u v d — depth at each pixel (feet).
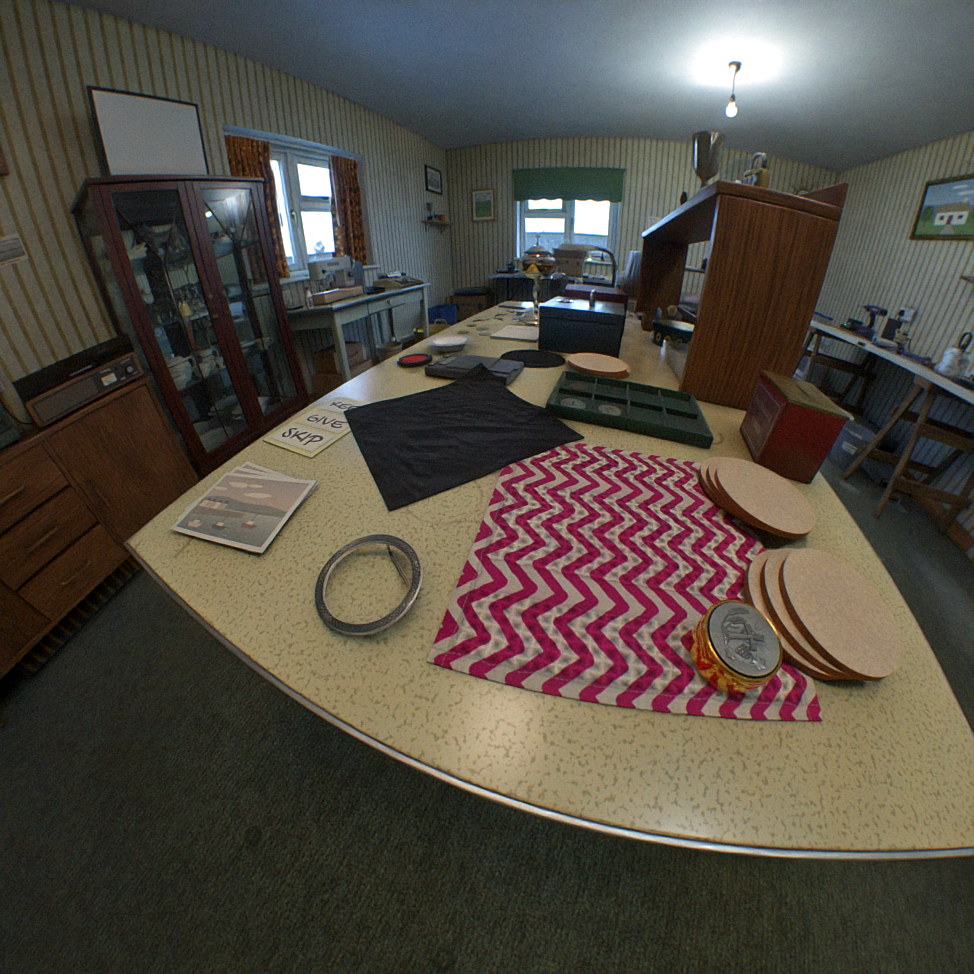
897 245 3.740
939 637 1.787
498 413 1.251
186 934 0.798
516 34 3.297
